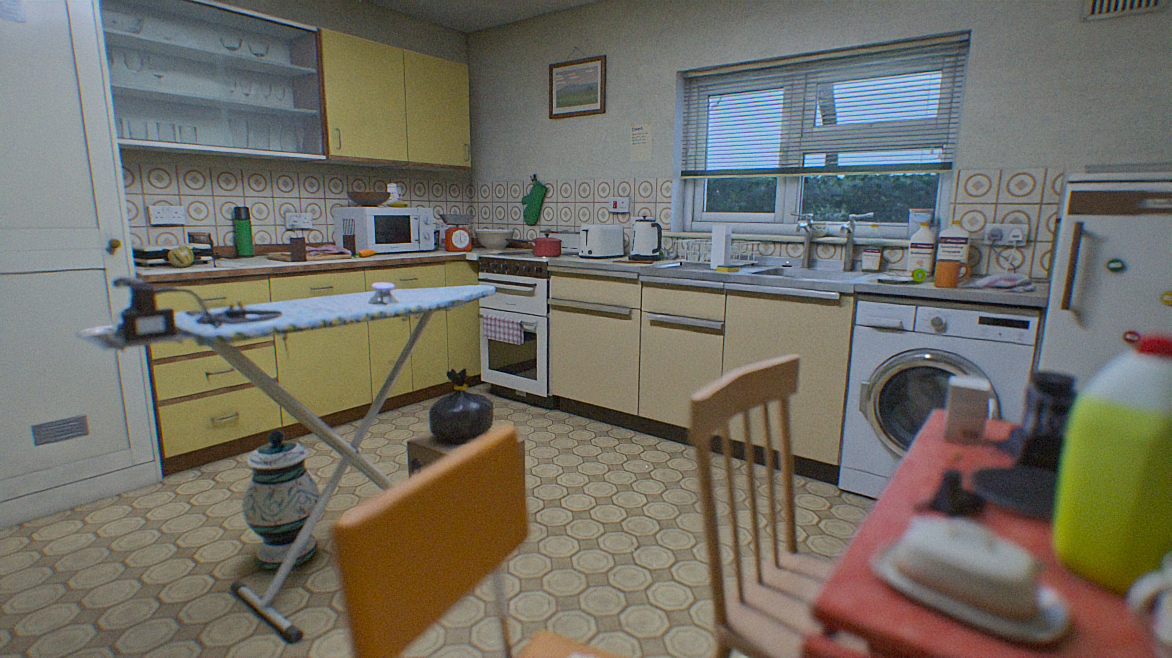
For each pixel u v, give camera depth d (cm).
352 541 66.4
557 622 174.2
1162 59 219.6
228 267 267.0
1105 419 66.7
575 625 173.0
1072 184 193.2
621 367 315.6
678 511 239.5
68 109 221.0
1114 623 63.3
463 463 84.0
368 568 68.1
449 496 81.0
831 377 250.9
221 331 140.8
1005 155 251.5
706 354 284.4
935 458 105.5
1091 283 193.6
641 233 325.6
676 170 348.5
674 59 334.6
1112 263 188.9
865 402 243.1
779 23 298.2
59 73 217.8
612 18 354.4
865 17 275.2
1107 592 68.5
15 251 214.0
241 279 273.1
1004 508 87.8
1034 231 248.9
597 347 323.3
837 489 260.3
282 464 190.9
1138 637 61.2
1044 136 243.0
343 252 322.7
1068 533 70.8
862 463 250.3
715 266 293.7
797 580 118.7
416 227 364.6
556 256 349.9
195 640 165.2
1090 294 194.2
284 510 190.9
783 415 126.2
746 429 114.6
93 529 220.9
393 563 71.5
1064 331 199.6
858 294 242.6
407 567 73.6
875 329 239.7
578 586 191.0
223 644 163.8
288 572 178.8
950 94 272.8
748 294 267.5
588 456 291.9
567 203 393.9
